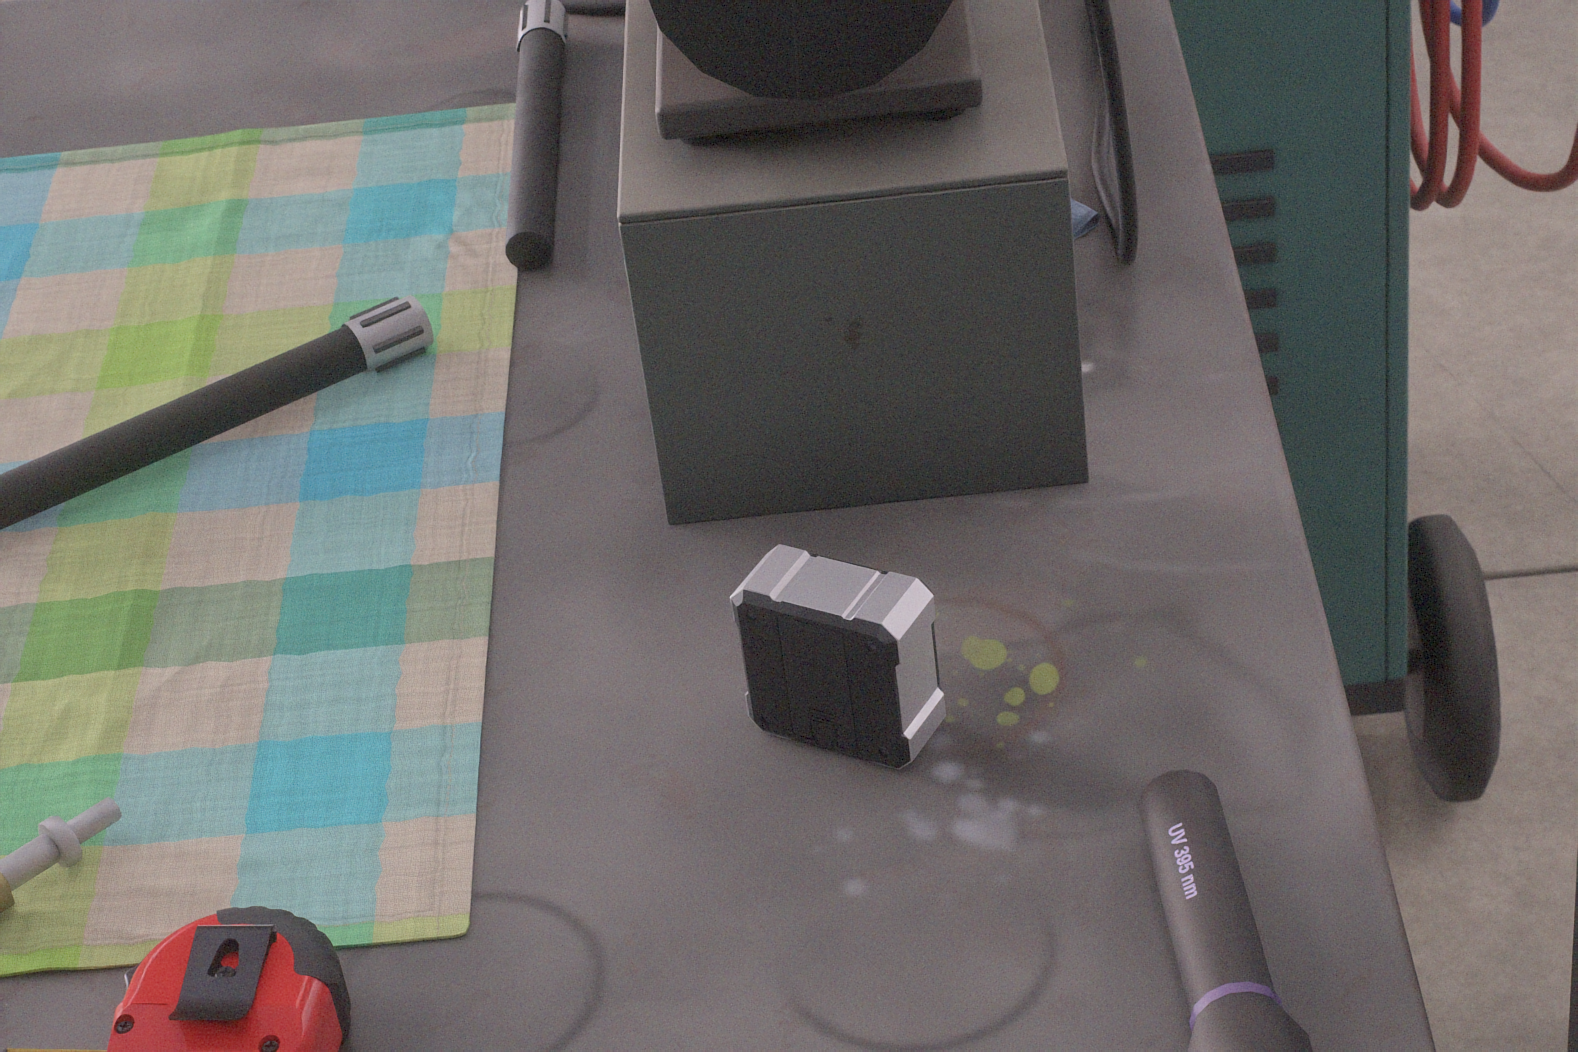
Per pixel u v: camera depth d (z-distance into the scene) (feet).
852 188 3.452
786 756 3.359
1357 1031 2.958
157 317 4.196
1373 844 3.156
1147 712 3.351
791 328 3.553
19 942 3.245
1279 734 3.301
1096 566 3.562
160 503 3.839
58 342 4.173
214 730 3.488
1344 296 6.275
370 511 3.789
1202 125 6.039
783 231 3.478
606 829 3.297
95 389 4.072
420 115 4.561
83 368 4.115
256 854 3.315
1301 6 5.895
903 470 3.671
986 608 3.523
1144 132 4.315
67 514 3.851
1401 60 5.967
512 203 4.233
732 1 3.366
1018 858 3.195
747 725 3.406
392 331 3.998
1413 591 7.077
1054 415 3.631
